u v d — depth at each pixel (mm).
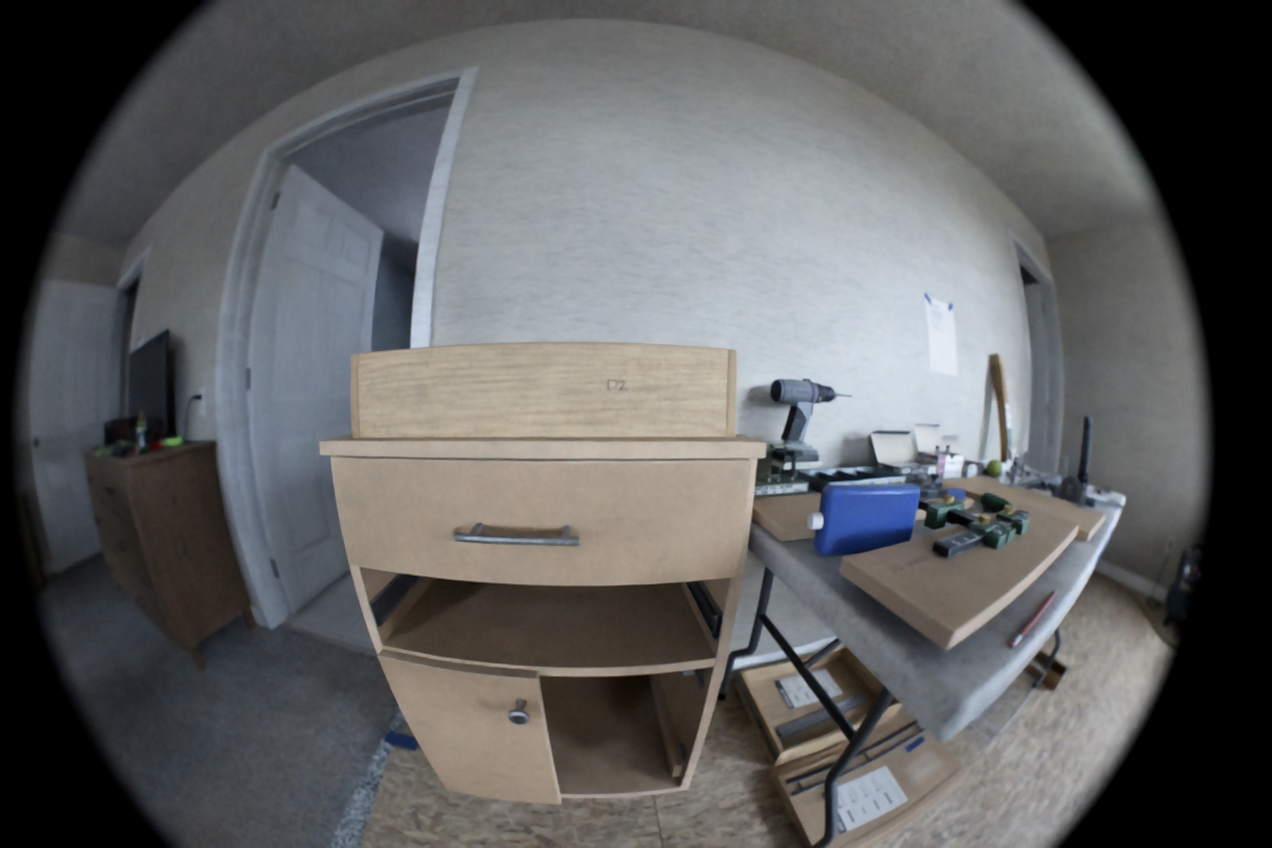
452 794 488
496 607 568
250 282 767
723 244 792
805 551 387
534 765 436
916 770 364
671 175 757
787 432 780
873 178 774
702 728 465
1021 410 956
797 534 423
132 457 328
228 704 401
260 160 580
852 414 876
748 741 688
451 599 575
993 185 778
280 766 332
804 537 424
